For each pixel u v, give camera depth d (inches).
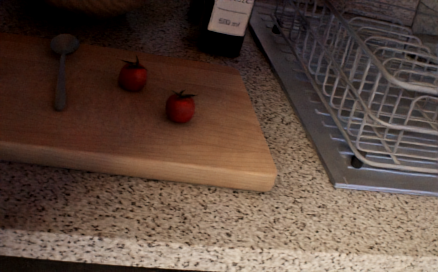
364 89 34.69
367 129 32.99
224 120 28.61
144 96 28.59
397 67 41.71
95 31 34.91
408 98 35.50
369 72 36.95
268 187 26.32
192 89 30.23
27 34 32.72
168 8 40.19
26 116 25.01
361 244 25.16
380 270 25.32
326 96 35.17
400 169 28.88
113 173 24.80
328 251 24.30
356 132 32.61
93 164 24.43
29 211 21.92
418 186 29.46
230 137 27.56
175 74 31.05
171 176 25.27
